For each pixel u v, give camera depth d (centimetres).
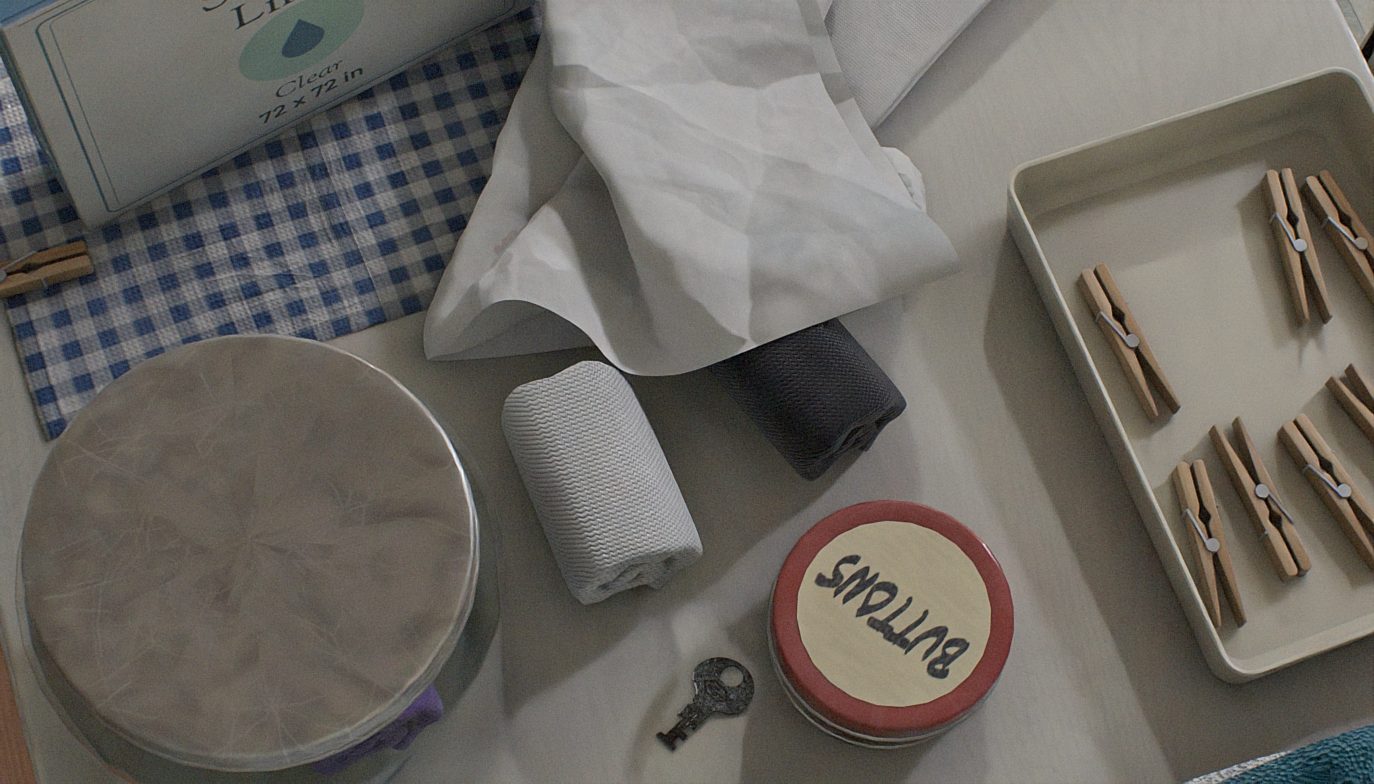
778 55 107.1
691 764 99.4
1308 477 104.7
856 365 100.4
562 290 100.2
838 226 102.1
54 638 79.1
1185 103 111.4
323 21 101.0
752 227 101.5
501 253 101.7
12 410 102.9
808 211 102.4
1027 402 105.8
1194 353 106.8
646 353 101.8
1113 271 107.9
